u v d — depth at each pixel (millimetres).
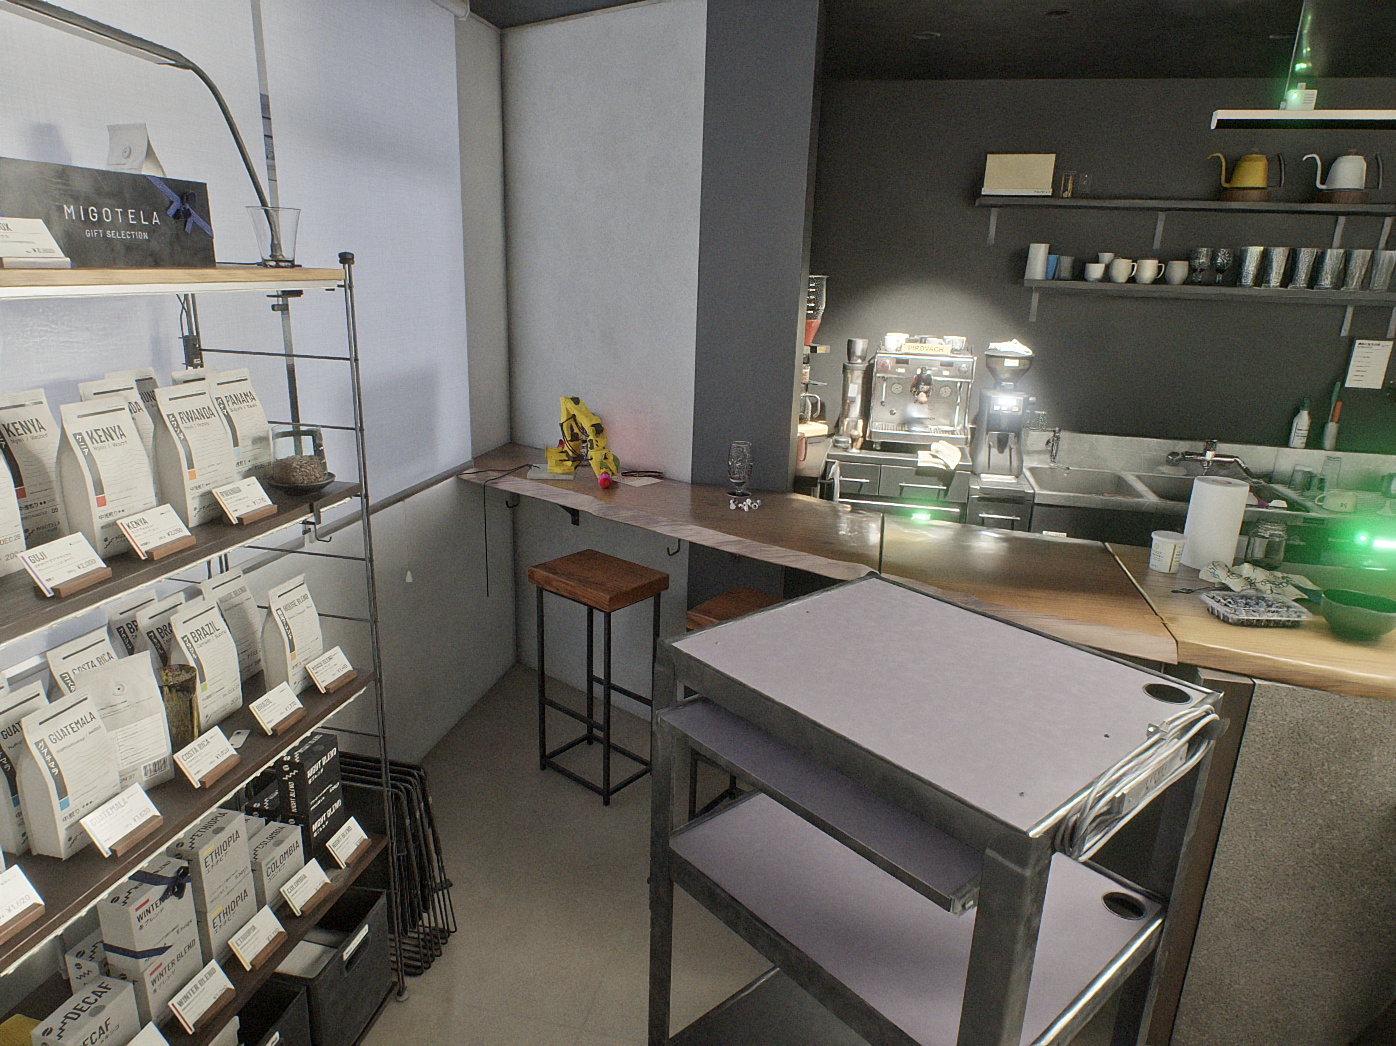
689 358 2822
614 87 2791
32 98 1381
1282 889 1817
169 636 1537
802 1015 1788
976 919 1037
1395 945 1798
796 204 2616
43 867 1188
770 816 1638
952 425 3670
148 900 1358
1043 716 1248
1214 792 1788
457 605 3148
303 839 1762
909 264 3819
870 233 3818
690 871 1477
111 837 1223
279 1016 1707
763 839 1572
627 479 2931
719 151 2622
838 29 2890
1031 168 3442
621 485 2852
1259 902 1835
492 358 3239
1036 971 1296
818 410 3650
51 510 1276
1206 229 3544
